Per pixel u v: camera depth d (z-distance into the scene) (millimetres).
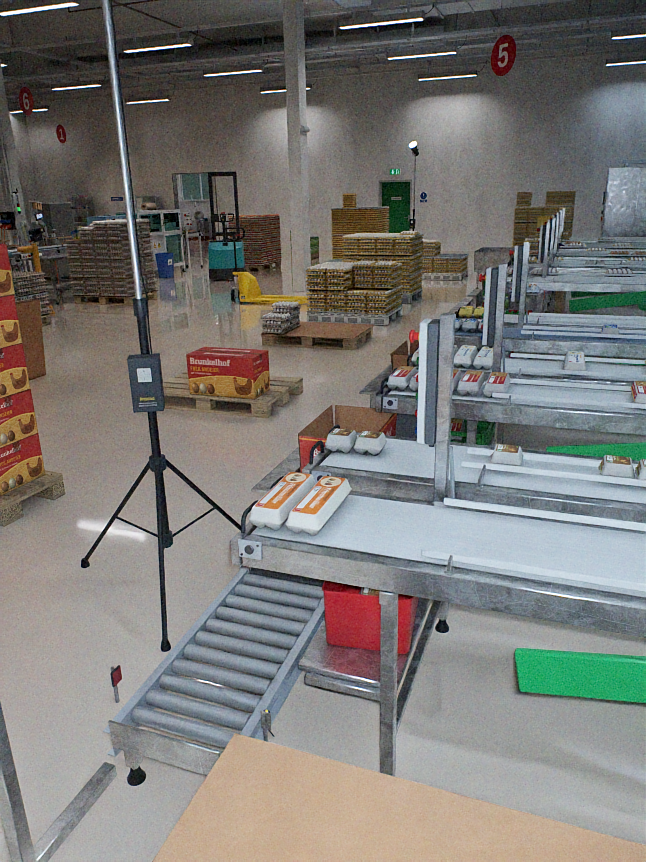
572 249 10252
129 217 2634
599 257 9342
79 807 1840
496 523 1930
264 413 5525
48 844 1736
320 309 9559
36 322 6800
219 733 1927
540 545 1805
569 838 1059
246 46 17682
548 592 1601
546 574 1634
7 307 3727
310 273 9443
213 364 5573
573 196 14032
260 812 1116
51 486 4078
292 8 11224
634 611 1540
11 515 3823
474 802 1126
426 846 1052
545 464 2336
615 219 13992
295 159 12014
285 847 1055
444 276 13900
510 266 8618
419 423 2047
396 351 4697
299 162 12007
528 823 1086
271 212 21089
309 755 1227
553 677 1639
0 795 1583
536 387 3249
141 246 11691
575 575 1609
